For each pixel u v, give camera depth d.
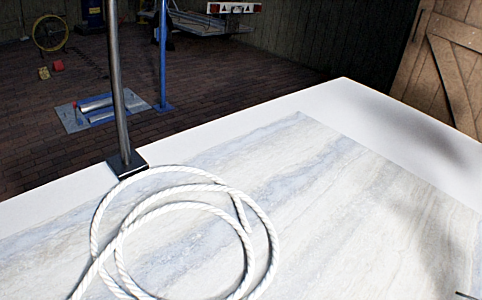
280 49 3.762
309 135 0.633
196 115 2.158
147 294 0.290
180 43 3.872
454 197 0.499
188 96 2.416
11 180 1.308
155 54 3.337
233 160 0.523
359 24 2.838
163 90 2.090
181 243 0.358
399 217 0.439
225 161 0.518
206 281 0.316
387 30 2.635
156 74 2.775
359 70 3.044
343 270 0.346
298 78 3.152
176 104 2.266
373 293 0.317
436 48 1.097
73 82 2.447
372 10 2.670
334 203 0.455
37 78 2.469
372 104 0.853
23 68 2.676
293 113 0.717
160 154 0.513
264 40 3.906
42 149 1.572
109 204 0.394
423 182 0.531
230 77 2.913
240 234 0.374
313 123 0.685
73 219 0.359
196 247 0.356
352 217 0.431
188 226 0.383
